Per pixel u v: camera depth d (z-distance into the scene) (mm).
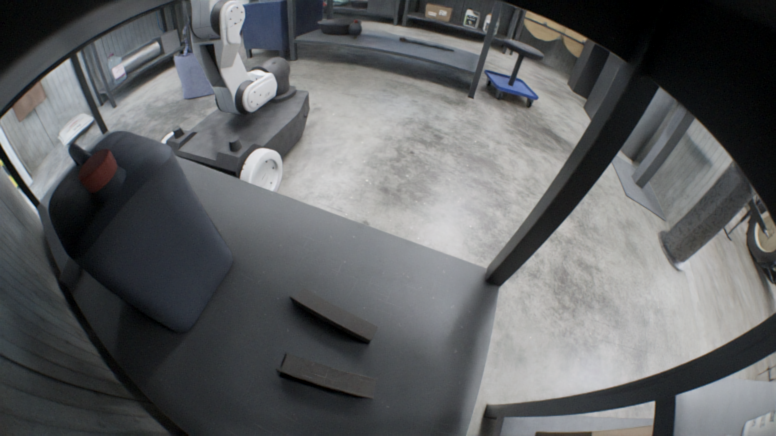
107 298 423
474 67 1601
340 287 556
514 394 611
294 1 1446
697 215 801
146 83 1710
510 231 971
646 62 163
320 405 407
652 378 179
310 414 394
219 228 604
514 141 1395
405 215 957
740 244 1485
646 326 750
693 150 991
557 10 190
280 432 363
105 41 1145
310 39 1701
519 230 486
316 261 586
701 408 110
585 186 325
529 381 635
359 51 2105
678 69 115
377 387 441
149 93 1540
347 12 3662
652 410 521
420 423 405
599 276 886
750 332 64
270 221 636
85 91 611
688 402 122
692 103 105
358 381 441
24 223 353
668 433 112
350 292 552
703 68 81
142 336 403
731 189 543
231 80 752
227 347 441
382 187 1030
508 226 985
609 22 167
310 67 1768
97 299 411
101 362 344
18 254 224
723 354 90
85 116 1157
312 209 674
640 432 274
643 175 1322
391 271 593
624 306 806
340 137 1205
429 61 1576
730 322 740
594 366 658
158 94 1509
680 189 1132
